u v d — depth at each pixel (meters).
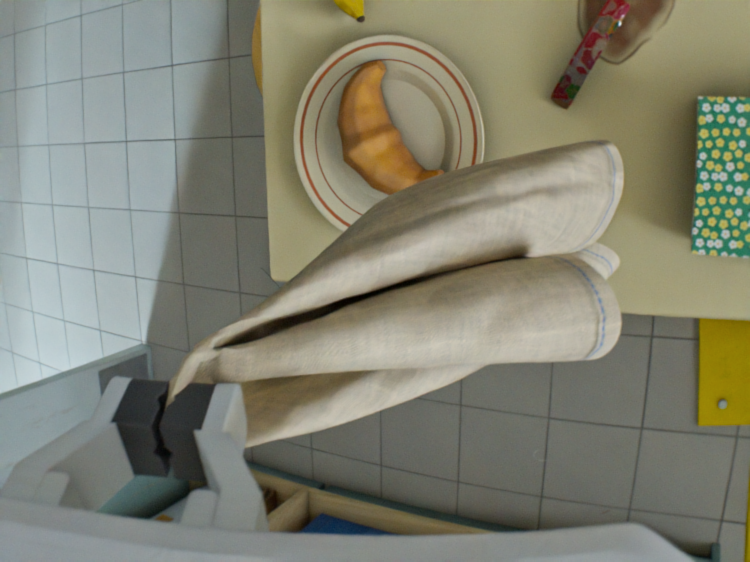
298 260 0.685
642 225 0.504
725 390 1.090
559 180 0.234
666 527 1.171
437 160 0.590
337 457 1.594
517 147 0.555
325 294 0.173
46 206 2.122
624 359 1.208
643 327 1.184
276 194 0.692
